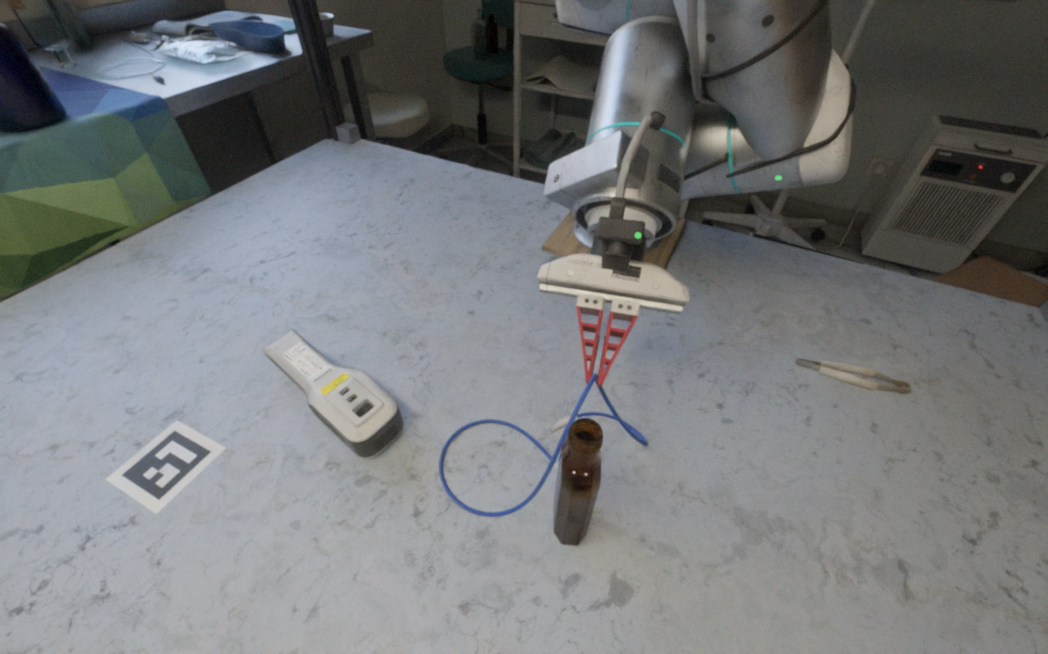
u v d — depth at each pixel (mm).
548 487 495
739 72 367
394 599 417
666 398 581
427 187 967
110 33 1265
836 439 541
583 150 410
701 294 727
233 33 1158
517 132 2212
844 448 532
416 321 677
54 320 672
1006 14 1611
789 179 446
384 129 1823
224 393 581
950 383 603
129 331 657
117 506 476
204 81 983
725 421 557
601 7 572
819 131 405
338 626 402
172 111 931
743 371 614
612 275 408
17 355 623
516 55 1986
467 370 611
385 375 604
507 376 604
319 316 683
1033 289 1438
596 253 420
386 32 2208
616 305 409
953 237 1865
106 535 455
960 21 1671
